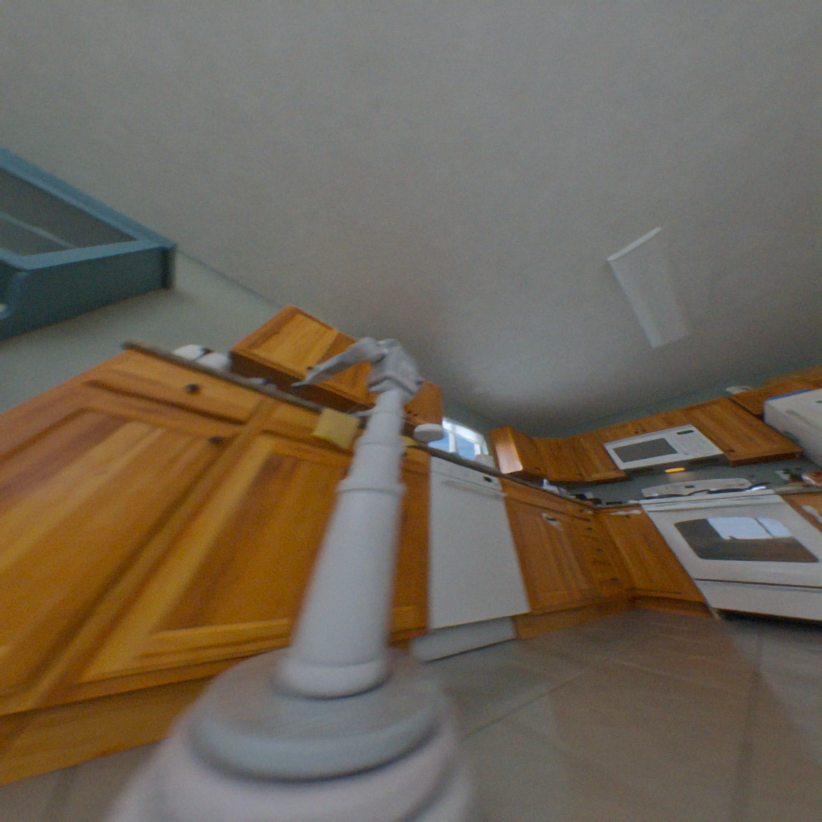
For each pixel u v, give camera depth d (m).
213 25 0.918
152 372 0.612
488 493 1.299
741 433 2.071
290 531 0.609
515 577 1.054
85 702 0.374
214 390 0.683
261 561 0.541
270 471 0.661
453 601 0.797
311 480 0.718
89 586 0.385
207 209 1.423
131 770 0.341
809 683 0.704
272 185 1.317
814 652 0.978
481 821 0.296
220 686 0.311
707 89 0.997
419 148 1.175
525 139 1.136
